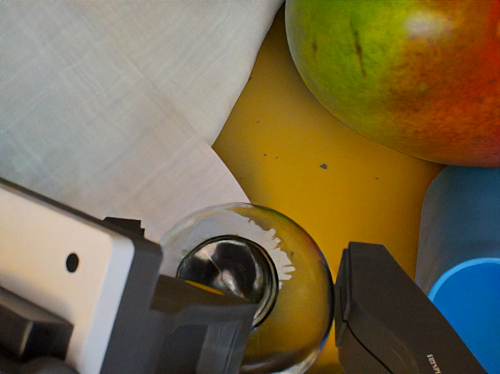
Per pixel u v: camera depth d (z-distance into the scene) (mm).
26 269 185
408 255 497
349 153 499
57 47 476
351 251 306
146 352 184
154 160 469
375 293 295
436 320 290
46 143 471
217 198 474
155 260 181
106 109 475
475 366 280
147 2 489
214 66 473
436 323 290
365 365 297
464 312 471
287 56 500
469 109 400
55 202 195
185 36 480
